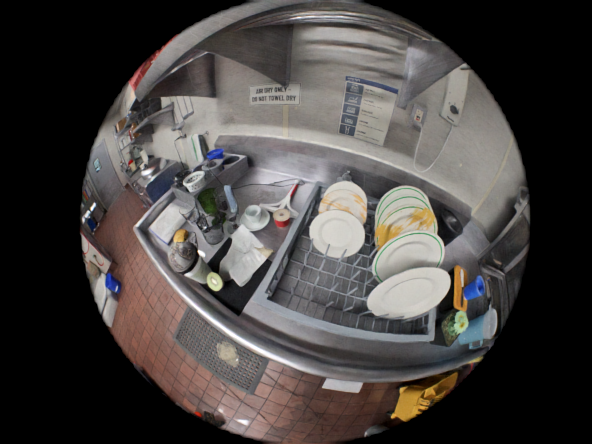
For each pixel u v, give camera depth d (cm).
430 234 28.1
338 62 34.7
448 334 19.7
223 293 36.8
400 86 32.9
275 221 54.1
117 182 171.4
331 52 31.6
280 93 52.0
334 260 46.8
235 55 19.6
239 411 33.3
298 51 34.0
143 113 50.4
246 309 34.9
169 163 98.0
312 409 44.7
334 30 21.8
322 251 47.1
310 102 52.5
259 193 68.1
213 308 30.2
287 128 65.4
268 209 60.2
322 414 40.1
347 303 38.0
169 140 100.0
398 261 35.7
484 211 42.7
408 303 29.5
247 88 52.8
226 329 25.3
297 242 49.8
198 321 86.2
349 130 56.0
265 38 21.4
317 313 35.9
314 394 56.7
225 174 65.0
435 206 55.8
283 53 33.6
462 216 49.7
